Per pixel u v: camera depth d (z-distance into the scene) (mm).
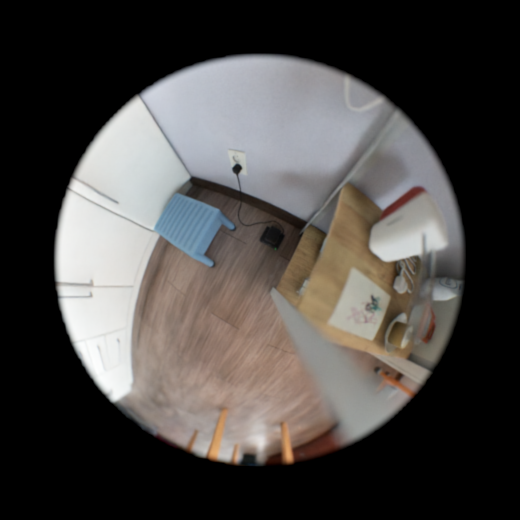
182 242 451
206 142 317
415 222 80
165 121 192
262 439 389
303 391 534
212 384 551
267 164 349
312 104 101
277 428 443
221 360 584
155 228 464
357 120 85
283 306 277
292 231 677
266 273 650
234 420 475
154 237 650
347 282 208
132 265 485
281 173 364
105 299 307
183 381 545
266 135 234
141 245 512
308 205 455
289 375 563
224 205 705
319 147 204
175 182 531
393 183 148
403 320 172
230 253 666
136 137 159
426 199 52
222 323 617
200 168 515
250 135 249
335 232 221
